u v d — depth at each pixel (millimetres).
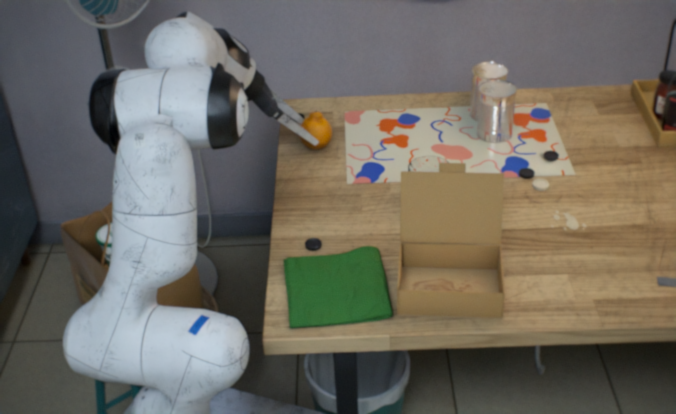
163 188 1145
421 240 1537
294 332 1453
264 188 2821
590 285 1511
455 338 1438
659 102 1892
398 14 2484
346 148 1899
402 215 1527
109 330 1185
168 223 1155
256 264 2793
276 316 1487
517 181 1771
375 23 2499
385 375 2183
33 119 2678
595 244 1599
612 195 1717
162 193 1145
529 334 1433
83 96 2633
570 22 2498
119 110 1203
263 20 2495
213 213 2877
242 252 2845
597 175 1774
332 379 2198
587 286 1509
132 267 1162
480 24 2501
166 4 2468
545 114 1973
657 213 1664
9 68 2580
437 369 2395
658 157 1816
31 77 2597
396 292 1521
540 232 1635
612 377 2342
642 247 1586
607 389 2310
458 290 1512
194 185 1189
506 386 2335
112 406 2123
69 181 2806
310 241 1635
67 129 2697
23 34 2519
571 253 1582
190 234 1184
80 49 2546
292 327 1455
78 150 2740
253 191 2828
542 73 2589
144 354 1182
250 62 1727
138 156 1140
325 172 1831
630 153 1833
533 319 1451
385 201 1738
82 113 2666
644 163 1801
